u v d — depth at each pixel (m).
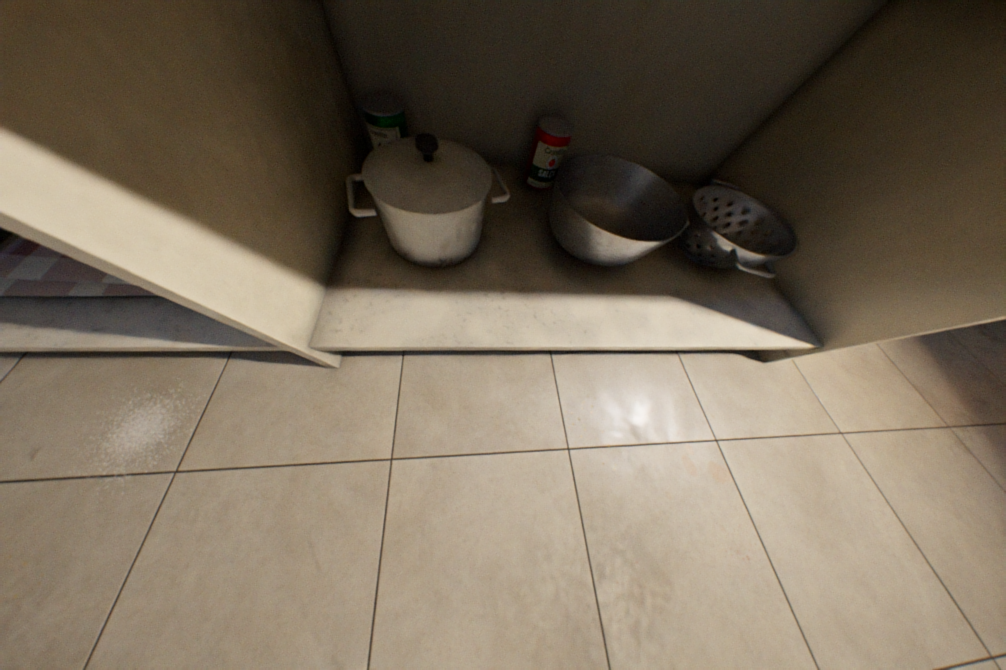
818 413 0.482
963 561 0.388
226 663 0.257
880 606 0.347
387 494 0.341
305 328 0.319
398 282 0.391
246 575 0.289
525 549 0.330
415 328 0.357
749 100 0.486
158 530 0.297
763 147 0.523
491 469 0.370
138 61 0.150
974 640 0.342
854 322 0.402
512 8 0.366
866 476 0.434
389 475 0.352
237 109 0.218
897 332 0.363
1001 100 0.294
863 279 0.393
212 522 0.306
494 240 0.461
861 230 0.396
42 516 0.291
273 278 0.263
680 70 0.440
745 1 0.369
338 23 0.373
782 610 0.332
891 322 0.368
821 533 0.382
